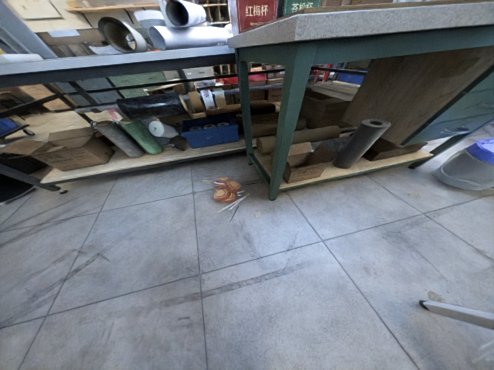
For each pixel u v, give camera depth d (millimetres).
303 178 731
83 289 581
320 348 429
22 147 847
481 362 392
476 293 494
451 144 762
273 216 769
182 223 775
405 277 540
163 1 581
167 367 422
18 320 523
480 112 558
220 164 1151
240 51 502
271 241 672
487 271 537
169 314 507
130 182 1059
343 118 875
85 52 821
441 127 585
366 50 278
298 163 816
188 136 968
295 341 442
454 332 434
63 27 2264
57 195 1008
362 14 215
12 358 455
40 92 2428
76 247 714
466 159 754
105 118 2265
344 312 482
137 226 780
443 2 248
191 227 754
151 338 467
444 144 786
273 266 596
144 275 603
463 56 429
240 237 696
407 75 553
